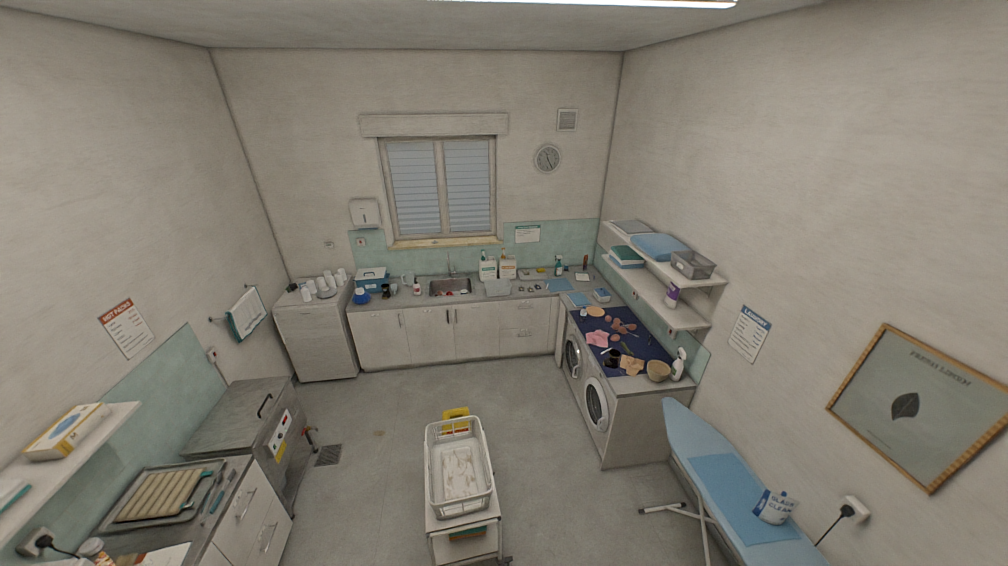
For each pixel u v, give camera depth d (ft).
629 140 10.401
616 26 6.566
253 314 9.499
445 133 10.626
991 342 3.533
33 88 5.077
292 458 9.268
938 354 3.897
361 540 7.883
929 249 3.953
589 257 13.698
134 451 6.200
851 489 4.957
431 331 11.908
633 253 9.910
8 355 4.585
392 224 12.514
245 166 10.238
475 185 12.320
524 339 12.672
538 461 9.571
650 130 9.281
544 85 10.483
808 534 5.651
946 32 3.689
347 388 11.995
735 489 6.042
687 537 7.903
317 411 11.124
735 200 6.648
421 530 8.062
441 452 7.496
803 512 5.712
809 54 5.101
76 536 5.194
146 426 6.468
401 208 12.358
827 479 5.286
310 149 10.455
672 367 8.186
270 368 10.790
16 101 4.863
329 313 10.856
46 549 4.816
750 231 6.359
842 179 4.791
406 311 11.368
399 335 11.804
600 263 13.122
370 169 10.973
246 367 9.607
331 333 11.231
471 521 6.386
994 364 3.523
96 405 5.108
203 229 8.343
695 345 8.069
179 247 7.579
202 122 8.565
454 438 7.817
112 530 5.356
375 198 11.439
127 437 6.091
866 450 4.733
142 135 6.852
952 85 3.675
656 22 6.213
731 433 7.176
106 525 5.466
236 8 5.044
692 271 6.891
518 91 10.465
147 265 6.761
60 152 5.377
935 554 4.083
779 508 5.370
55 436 4.640
